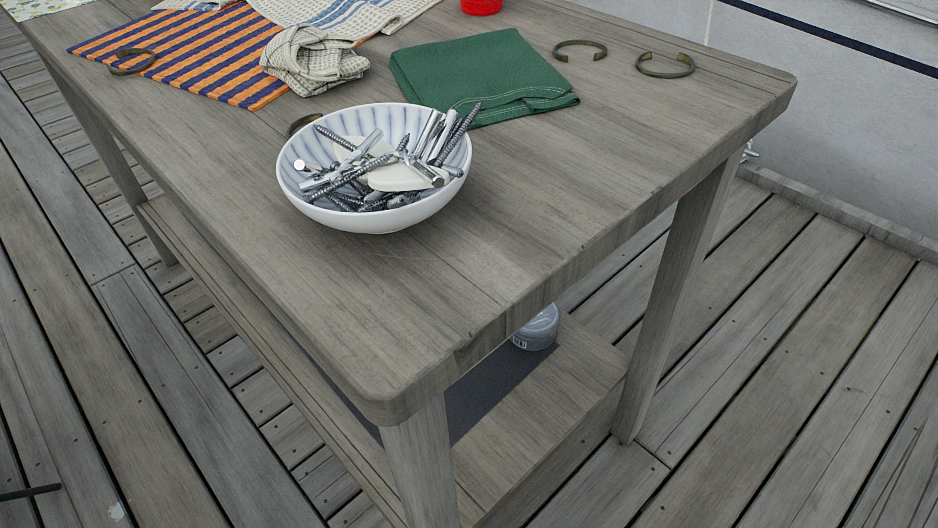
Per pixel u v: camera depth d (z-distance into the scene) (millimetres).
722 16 2176
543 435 1001
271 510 1159
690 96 622
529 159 547
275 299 429
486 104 616
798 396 1304
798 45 1977
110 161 1419
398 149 484
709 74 657
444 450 532
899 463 1183
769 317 1473
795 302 1506
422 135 465
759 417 1270
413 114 526
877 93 1830
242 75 688
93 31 814
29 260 1730
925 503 1123
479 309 413
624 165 535
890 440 1238
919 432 1230
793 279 1565
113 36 788
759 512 1123
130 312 1562
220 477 1213
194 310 1560
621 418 1187
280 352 1151
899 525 1096
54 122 2336
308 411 1052
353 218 413
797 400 1297
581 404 1042
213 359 1437
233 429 1294
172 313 1557
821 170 2149
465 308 414
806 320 1461
